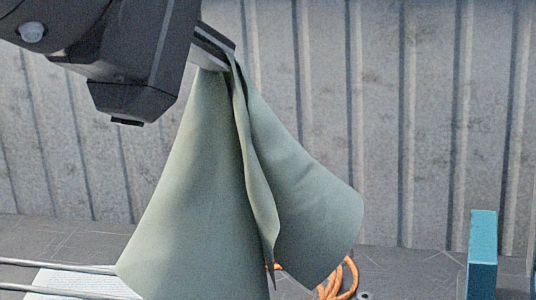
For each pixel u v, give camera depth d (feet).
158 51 1.430
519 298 2.781
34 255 3.379
